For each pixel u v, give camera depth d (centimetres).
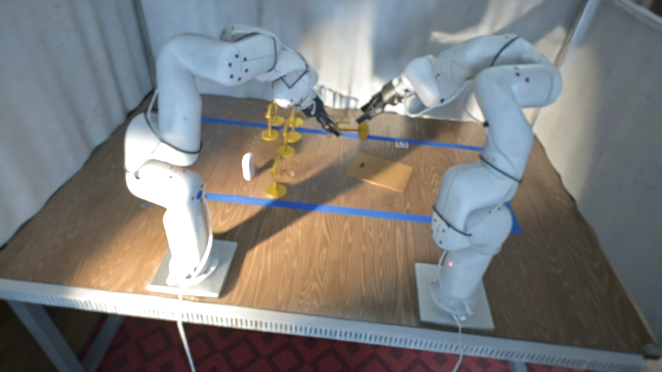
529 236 127.7
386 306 104.1
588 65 143.8
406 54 167.7
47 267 106.5
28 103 114.4
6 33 104.6
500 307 106.1
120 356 175.2
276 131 164.4
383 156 156.9
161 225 120.9
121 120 162.5
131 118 166.3
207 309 100.3
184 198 87.5
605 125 130.6
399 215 131.2
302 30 165.2
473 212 85.1
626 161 119.7
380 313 102.3
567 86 156.6
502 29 157.7
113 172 138.6
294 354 181.1
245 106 180.4
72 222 119.5
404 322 100.8
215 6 162.7
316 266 112.7
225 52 77.2
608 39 134.3
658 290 103.0
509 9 152.9
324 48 169.7
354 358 181.5
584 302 109.2
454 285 98.2
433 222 88.2
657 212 106.3
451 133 173.9
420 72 106.6
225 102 182.0
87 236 115.7
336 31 163.7
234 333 187.0
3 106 106.5
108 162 142.7
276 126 168.9
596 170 133.0
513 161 76.4
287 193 136.1
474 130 177.2
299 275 109.9
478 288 108.5
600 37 138.6
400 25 160.4
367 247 119.5
